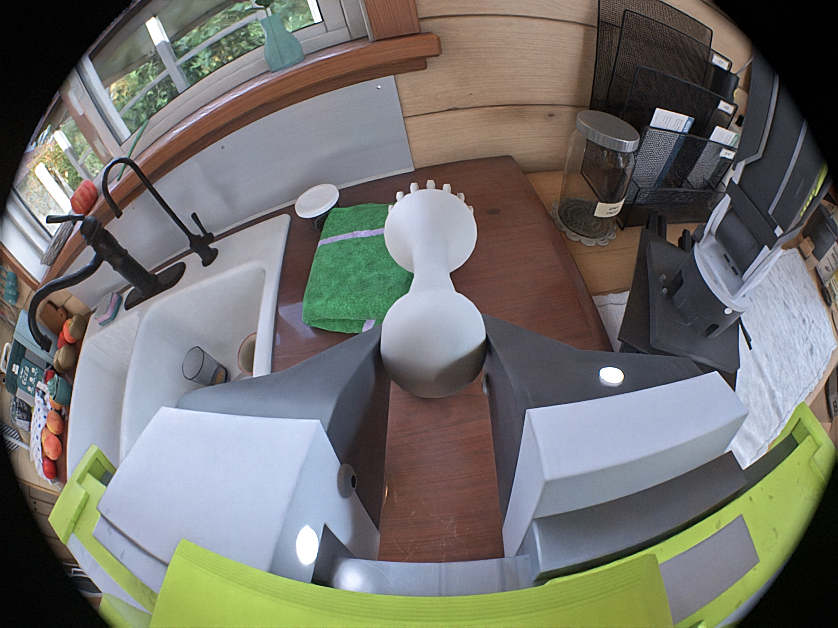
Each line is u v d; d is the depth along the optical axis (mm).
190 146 301
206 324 531
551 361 52
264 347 353
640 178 370
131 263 395
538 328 324
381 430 72
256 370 340
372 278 344
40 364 405
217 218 480
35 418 286
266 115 331
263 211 500
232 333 572
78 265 400
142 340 421
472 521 245
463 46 295
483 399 299
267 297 390
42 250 334
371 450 62
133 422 351
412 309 69
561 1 206
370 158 454
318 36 296
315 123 375
